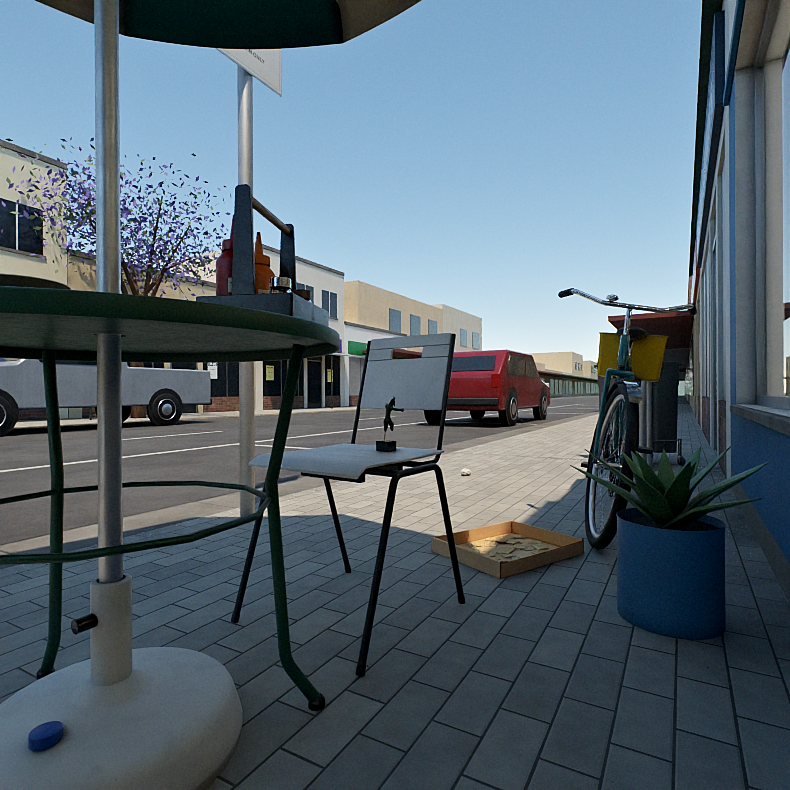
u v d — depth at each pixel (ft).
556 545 6.662
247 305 2.697
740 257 9.360
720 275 14.274
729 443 10.916
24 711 2.737
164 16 5.818
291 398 3.205
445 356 5.140
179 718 2.695
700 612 4.134
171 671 3.094
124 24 5.821
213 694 2.928
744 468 8.297
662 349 8.933
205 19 5.839
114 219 2.856
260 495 3.278
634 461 5.172
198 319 1.916
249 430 8.379
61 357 3.830
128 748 2.472
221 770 2.719
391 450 4.808
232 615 4.505
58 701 2.778
